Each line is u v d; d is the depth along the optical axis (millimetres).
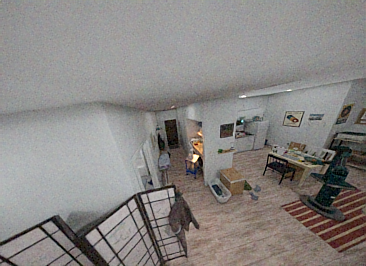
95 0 99
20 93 301
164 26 142
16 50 144
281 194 2058
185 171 3317
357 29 216
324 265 1142
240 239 1480
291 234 1446
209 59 264
